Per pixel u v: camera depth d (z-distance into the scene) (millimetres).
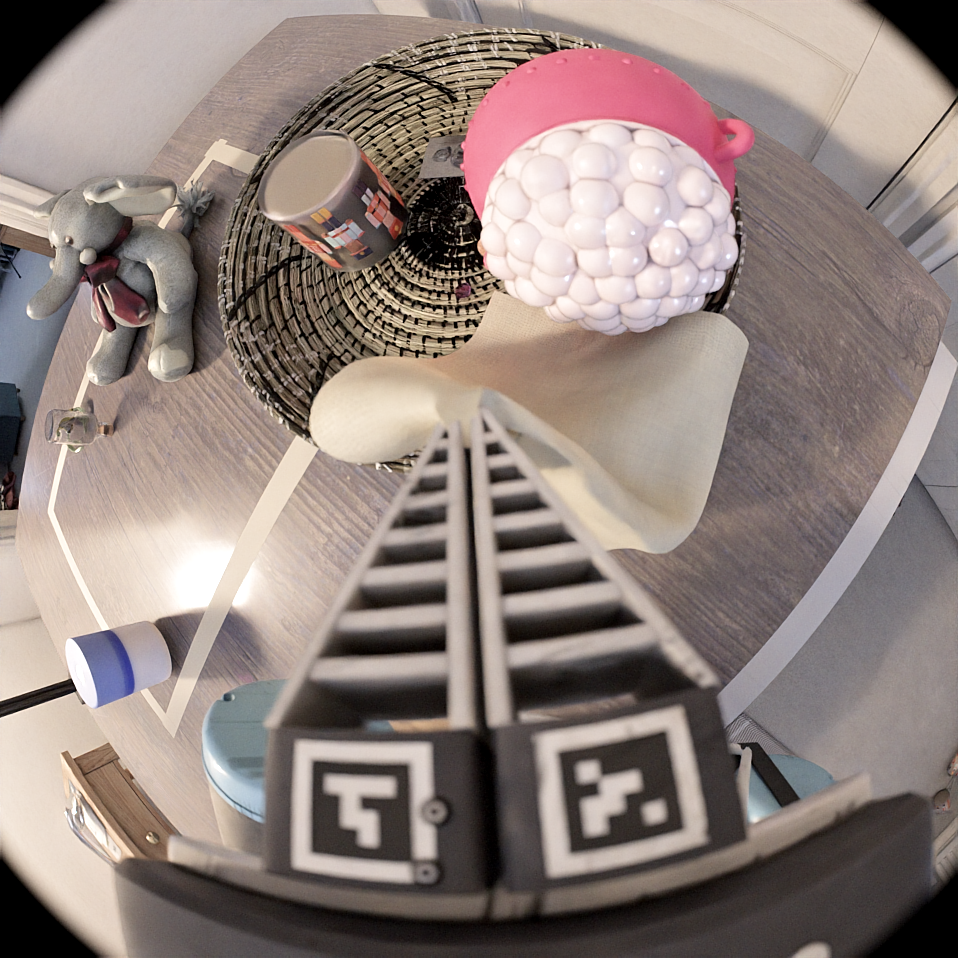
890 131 228
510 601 62
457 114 299
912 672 768
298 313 323
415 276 309
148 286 330
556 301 194
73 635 484
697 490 238
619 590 61
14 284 2257
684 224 141
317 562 341
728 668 266
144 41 283
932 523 767
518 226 161
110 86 310
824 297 242
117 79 310
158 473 394
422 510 80
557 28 460
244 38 440
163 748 424
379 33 330
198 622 382
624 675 63
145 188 232
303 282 329
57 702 755
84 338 455
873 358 233
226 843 127
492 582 64
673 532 207
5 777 401
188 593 385
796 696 877
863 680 820
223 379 366
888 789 749
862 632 829
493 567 66
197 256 382
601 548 66
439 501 79
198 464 375
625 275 159
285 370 299
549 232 157
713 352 211
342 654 64
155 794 450
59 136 300
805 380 250
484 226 177
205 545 375
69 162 363
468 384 248
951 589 736
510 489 79
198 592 380
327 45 349
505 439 90
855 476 241
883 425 233
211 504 371
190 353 359
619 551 285
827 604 249
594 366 255
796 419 253
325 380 305
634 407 220
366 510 329
